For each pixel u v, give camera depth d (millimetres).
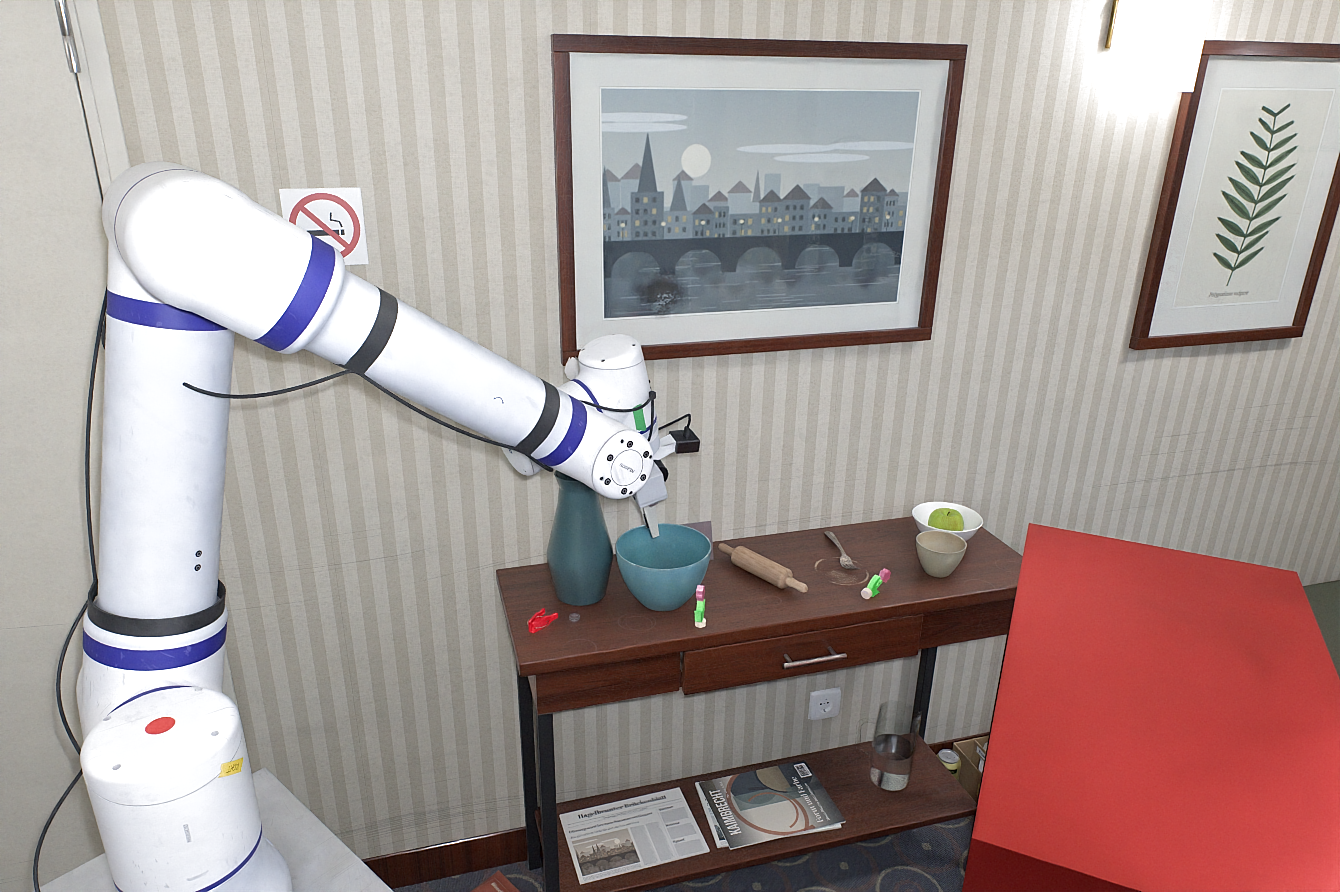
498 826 2119
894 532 2040
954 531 1909
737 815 2056
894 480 2076
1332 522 2554
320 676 1851
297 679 1839
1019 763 1021
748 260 1770
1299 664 1204
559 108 1559
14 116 1365
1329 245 2184
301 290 907
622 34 1568
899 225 1834
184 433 1020
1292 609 1333
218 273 858
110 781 929
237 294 879
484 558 1858
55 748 1741
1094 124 1888
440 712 1962
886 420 2010
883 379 1969
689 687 1684
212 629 1114
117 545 1039
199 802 968
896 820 2061
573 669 1621
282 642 1801
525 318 1701
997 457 2135
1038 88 1823
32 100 1364
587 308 1715
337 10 1438
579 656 1590
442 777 2025
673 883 1912
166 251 836
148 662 1064
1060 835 923
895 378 1977
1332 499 2519
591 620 1691
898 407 2006
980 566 1897
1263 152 2017
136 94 1404
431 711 1955
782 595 1781
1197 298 2115
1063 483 2222
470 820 2090
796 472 1994
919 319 1923
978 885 935
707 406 1874
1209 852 904
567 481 1644
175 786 946
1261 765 1022
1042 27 1778
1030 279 1982
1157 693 1143
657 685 1686
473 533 1831
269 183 1499
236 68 1428
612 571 1863
